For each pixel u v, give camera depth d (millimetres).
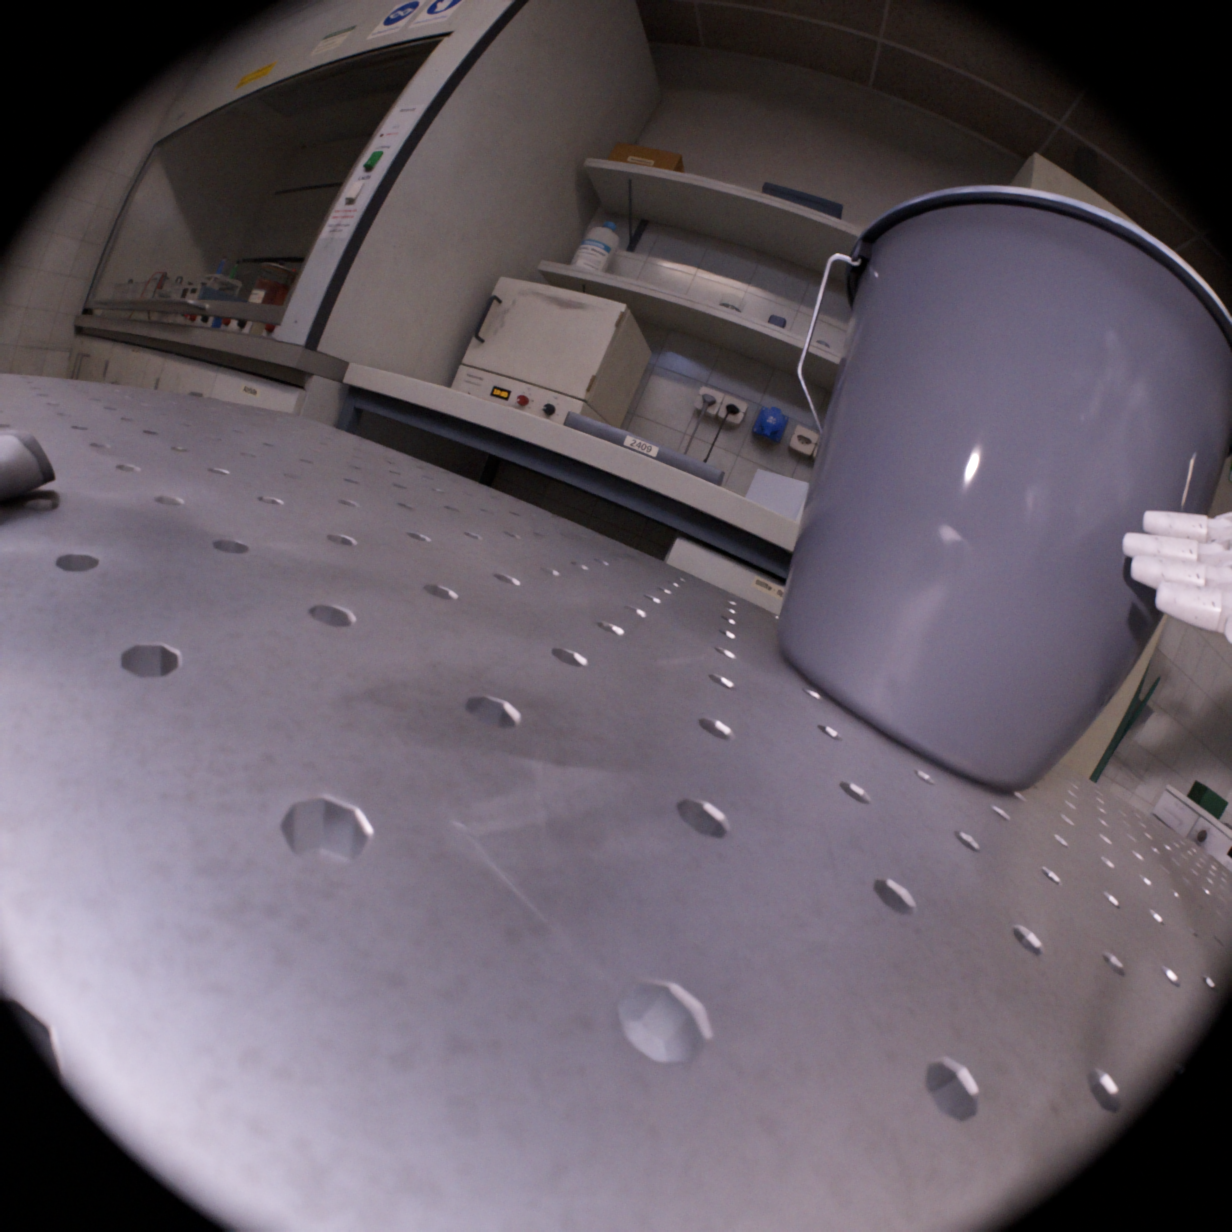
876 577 209
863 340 223
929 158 859
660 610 279
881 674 209
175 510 123
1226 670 847
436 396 683
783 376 1135
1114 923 99
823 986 60
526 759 94
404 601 141
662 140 1048
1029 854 138
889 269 199
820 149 946
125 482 122
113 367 838
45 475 77
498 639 145
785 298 1088
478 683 114
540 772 91
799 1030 51
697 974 58
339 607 118
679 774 112
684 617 288
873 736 210
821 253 951
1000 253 137
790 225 891
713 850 88
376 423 883
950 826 140
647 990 55
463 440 706
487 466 1331
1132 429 119
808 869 92
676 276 1142
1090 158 523
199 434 243
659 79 985
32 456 69
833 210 839
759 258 1079
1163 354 101
